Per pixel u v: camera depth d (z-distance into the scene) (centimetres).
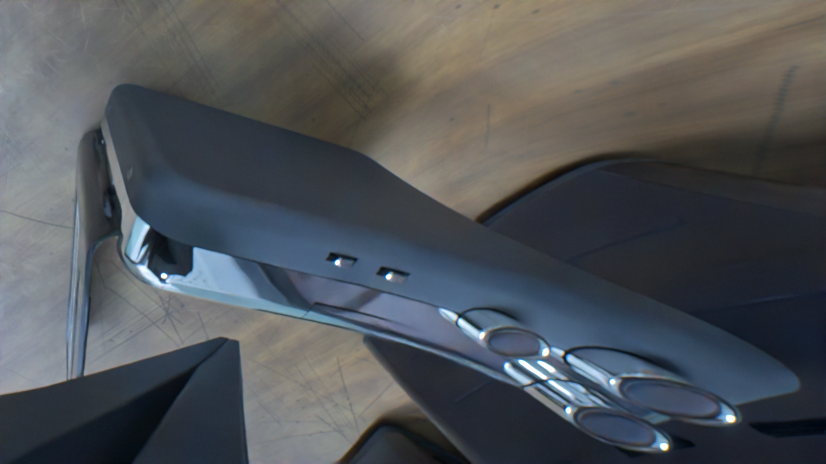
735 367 9.5
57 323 19.9
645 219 16.1
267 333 20.6
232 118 15.0
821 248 15.0
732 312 15.1
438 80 16.1
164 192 8.6
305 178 11.1
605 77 16.3
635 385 9.4
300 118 16.5
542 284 9.5
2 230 18.0
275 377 21.8
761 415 14.7
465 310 9.4
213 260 8.8
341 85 16.1
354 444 23.6
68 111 16.1
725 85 16.5
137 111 12.2
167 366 6.5
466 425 17.1
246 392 22.1
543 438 16.1
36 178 17.1
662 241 15.8
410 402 22.4
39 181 17.2
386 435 22.4
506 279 9.3
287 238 8.6
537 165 17.5
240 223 8.5
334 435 23.5
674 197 16.1
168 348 20.7
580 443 15.7
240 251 8.7
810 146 17.2
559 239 16.7
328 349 21.2
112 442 5.2
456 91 16.3
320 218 8.9
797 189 15.7
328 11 15.0
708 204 15.8
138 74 15.7
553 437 16.0
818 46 16.1
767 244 15.3
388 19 15.2
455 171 17.6
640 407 9.5
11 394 5.4
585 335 9.5
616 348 9.5
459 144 17.1
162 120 12.1
